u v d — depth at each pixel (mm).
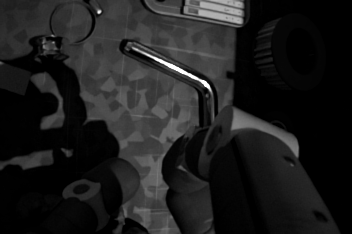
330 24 363
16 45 238
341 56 347
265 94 343
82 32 261
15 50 238
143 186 290
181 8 297
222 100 321
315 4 377
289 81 304
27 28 241
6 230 237
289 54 357
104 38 269
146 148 290
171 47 296
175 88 299
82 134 265
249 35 332
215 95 299
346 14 334
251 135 56
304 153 374
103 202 111
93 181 114
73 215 96
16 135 241
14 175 241
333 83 360
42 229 85
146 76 287
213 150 64
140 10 281
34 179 249
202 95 303
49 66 251
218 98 318
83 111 265
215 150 63
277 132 63
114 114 276
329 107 366
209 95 297
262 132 58
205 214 112
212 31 313
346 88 339
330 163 357
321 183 368
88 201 104
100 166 122
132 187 123
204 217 111
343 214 324
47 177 253
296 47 355
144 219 291
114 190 115
